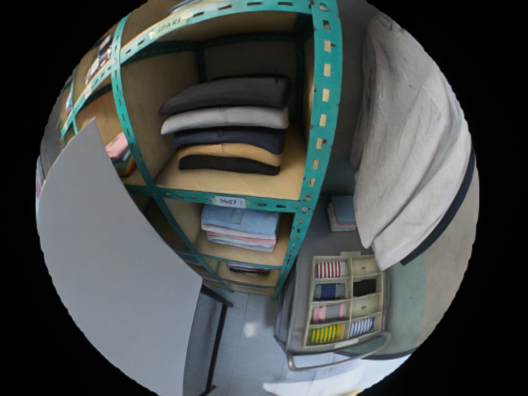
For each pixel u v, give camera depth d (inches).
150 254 11.53
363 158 17.81
